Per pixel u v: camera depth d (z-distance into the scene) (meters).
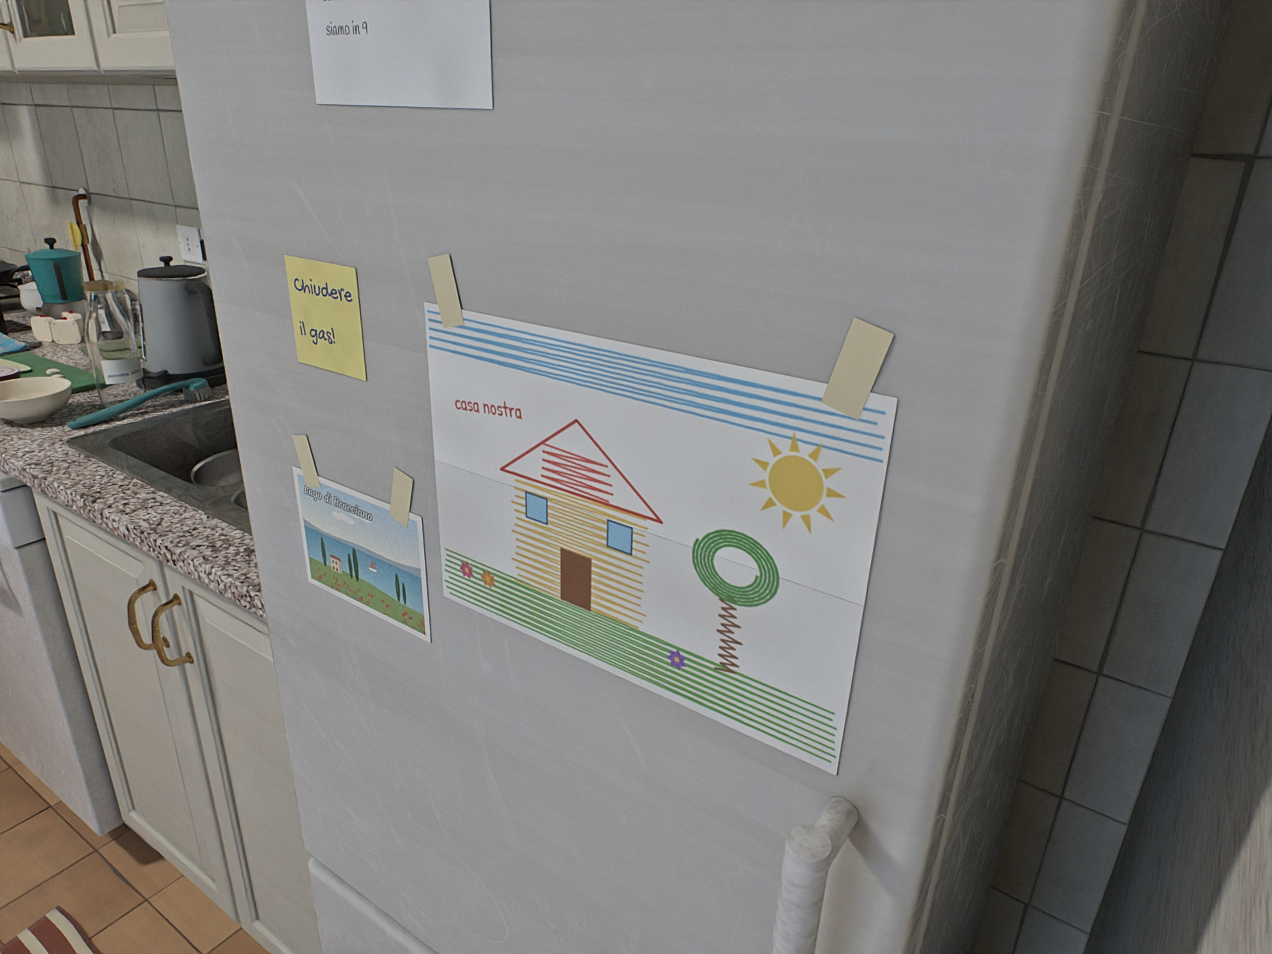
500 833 0.650
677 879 0.545
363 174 0.511
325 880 0.874
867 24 0.323
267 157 0.559
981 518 0.358
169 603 1.134
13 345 1.843
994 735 0.591
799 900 0.404
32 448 1.331
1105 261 0.428
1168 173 0.622
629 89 0.390
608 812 0.565
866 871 0.452
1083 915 1.146
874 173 0.339
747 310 0.390
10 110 2.217
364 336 0.558
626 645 0.504
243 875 1.338
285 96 0.530
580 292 0.443
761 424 0.404
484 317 0.488
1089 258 0.374
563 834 0.603
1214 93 0.802
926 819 0.424
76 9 1.267
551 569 0.522
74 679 1.492
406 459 0.573
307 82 0.514
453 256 0.488
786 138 0.355
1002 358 0.332
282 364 0.624
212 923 1.566
